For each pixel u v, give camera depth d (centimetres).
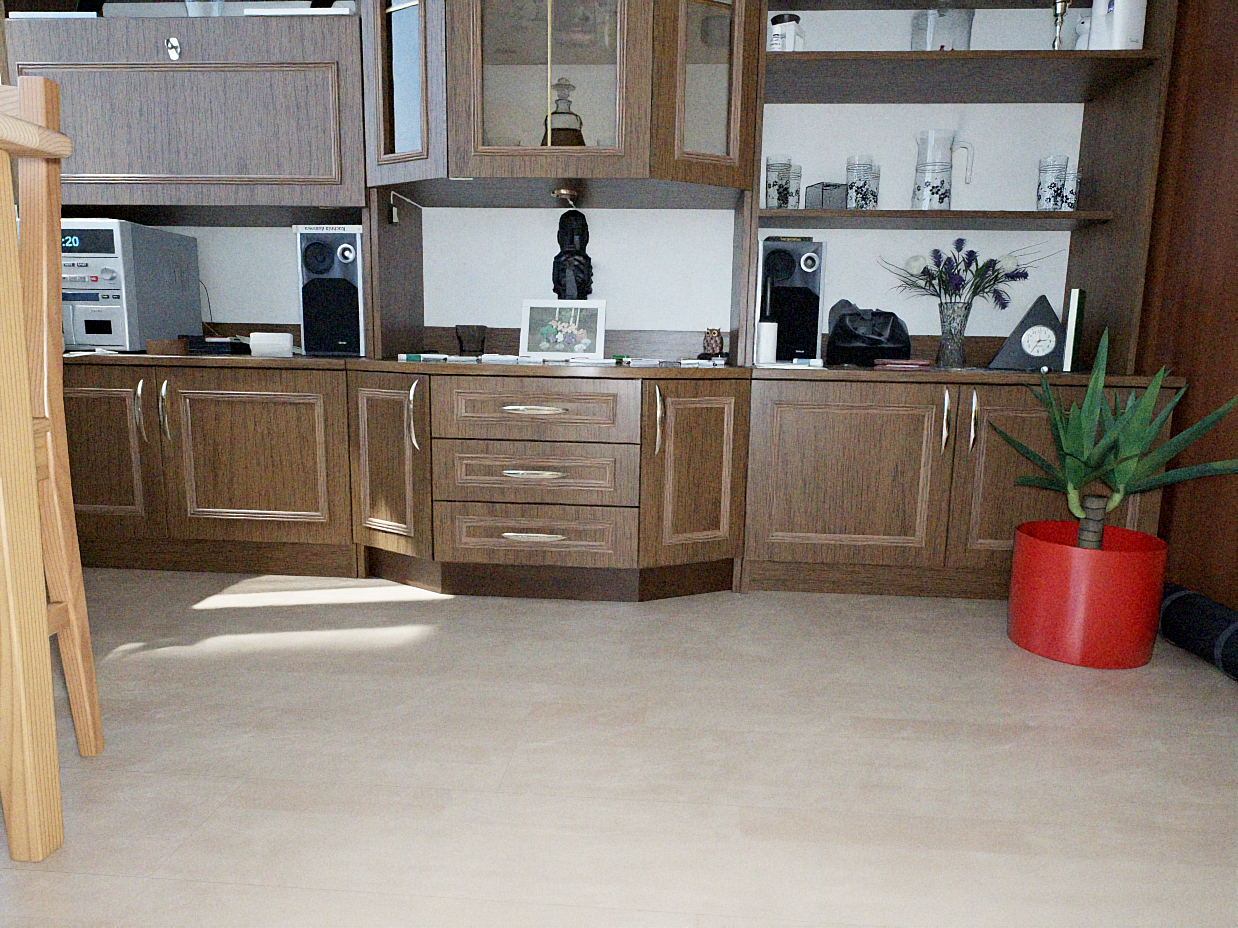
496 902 79.4
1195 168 165.0
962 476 170.5
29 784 82.3
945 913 79.0
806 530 174.7
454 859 85.9
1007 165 206.5
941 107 205.4
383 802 96.2
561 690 128.1
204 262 225.2
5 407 77.0
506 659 140.2
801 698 126.8
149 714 117.4
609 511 164.3
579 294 209.3
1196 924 78.2
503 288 220.6
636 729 115.6
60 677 129.4
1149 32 175.2
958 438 169.3
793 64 178.8
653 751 109.4
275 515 182.4
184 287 210.8
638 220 215.2
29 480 80.2
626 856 86.9
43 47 184.1
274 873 83.1
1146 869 86.4
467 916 77.4
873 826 93.2
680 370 162.4
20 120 73.6
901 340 196.6
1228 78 155.8
